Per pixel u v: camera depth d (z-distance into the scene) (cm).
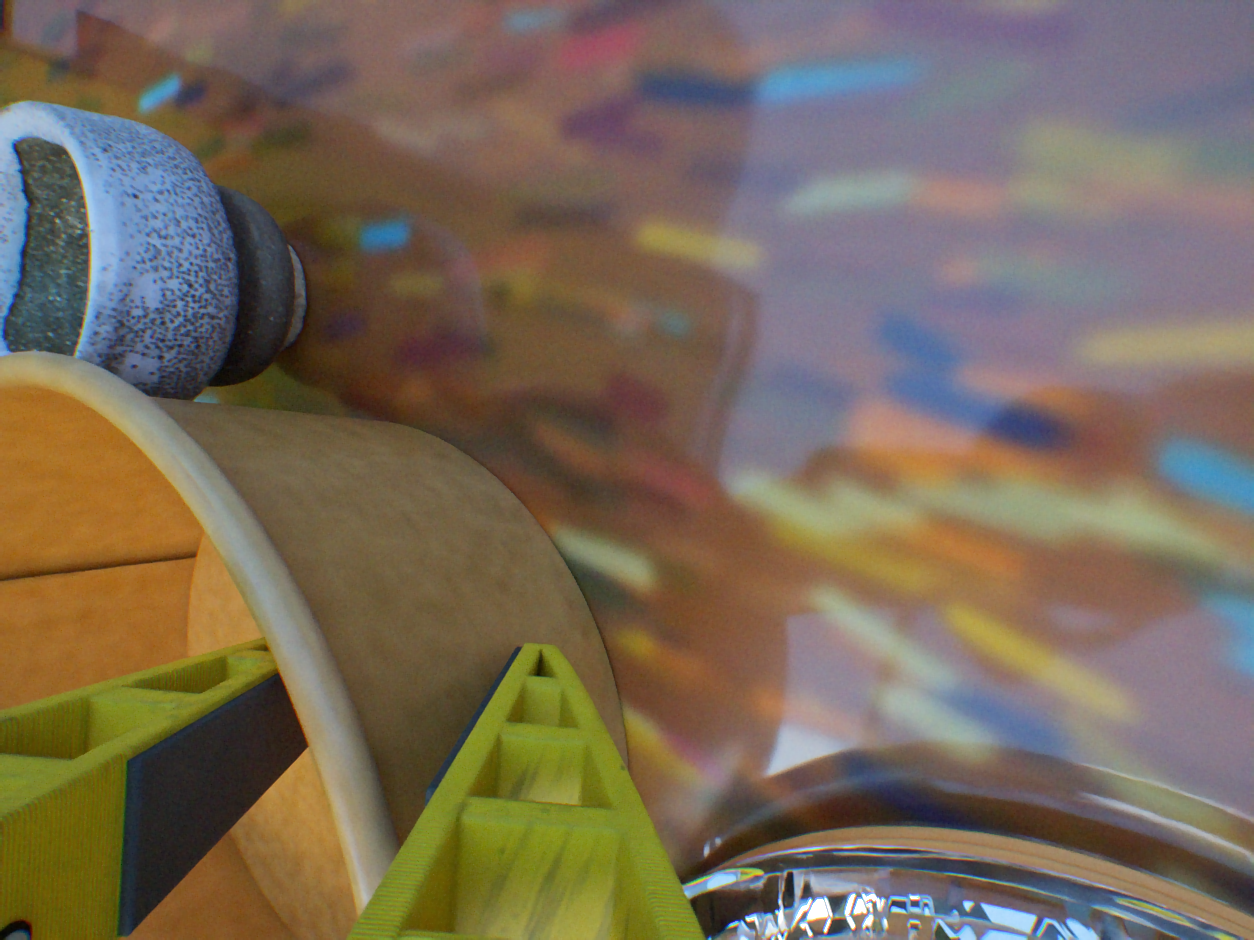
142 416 7.8
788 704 10.5
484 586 10.2
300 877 16.0
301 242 15.3
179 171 12.0
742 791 11.1
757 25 9.9
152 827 5.4
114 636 16.3
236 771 6.6
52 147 12.5
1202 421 7.8
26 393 10.2
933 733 9.5
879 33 9.1
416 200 13.5
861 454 9.7
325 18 14.3
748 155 10.1
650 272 11.1
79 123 11.2
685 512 11.1
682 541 11.2
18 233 13.5
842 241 9.6
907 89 9.0
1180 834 8.2
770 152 9.9
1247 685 7.8
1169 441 8.0
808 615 10.3
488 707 6.8
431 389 13.7
